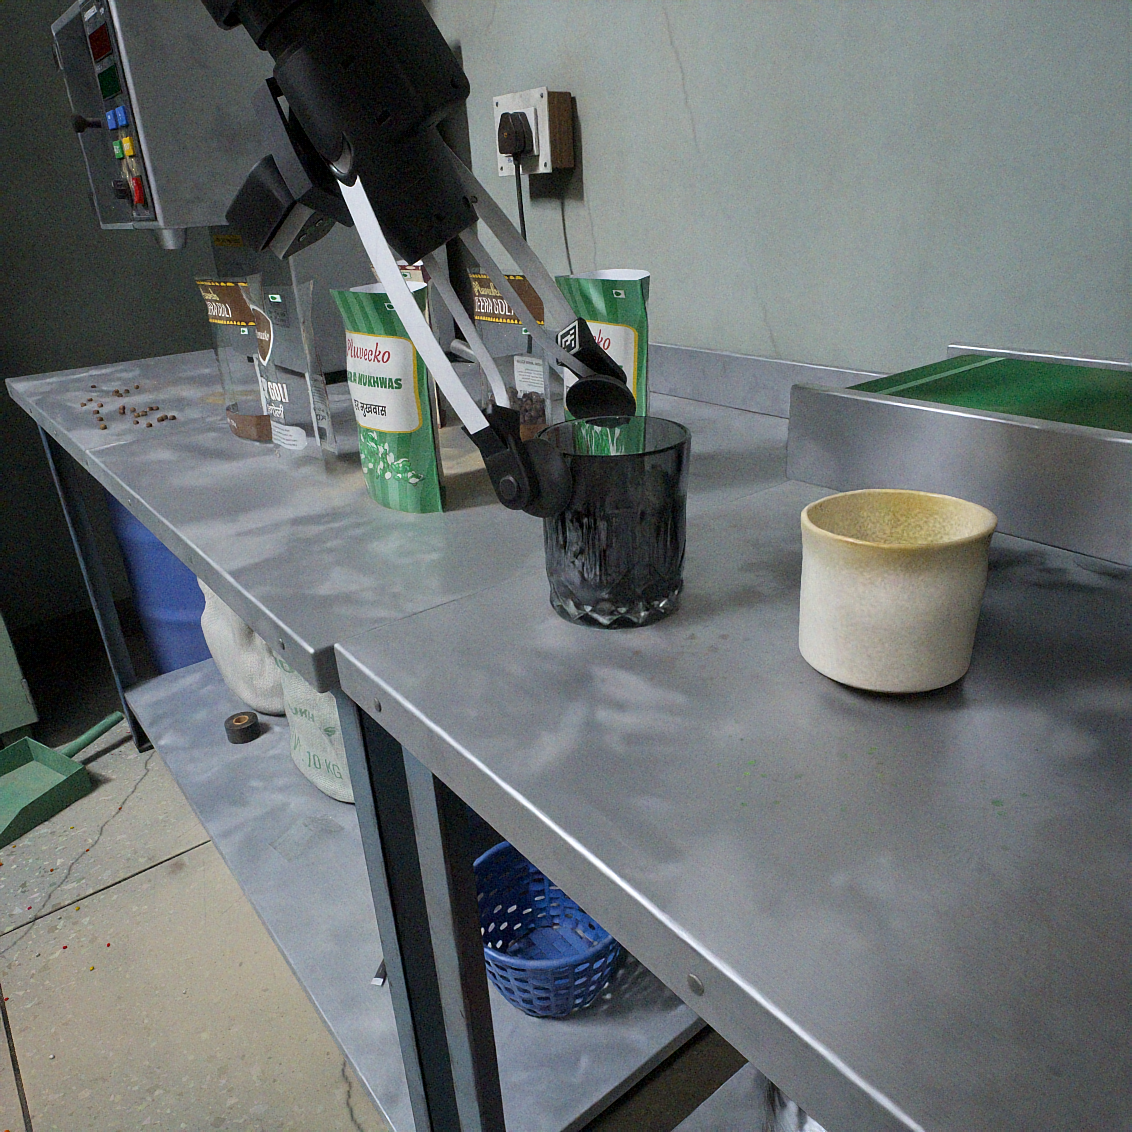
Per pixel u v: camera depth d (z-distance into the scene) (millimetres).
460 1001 540
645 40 937
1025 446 383
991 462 397
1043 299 695
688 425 908
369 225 380
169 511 734
